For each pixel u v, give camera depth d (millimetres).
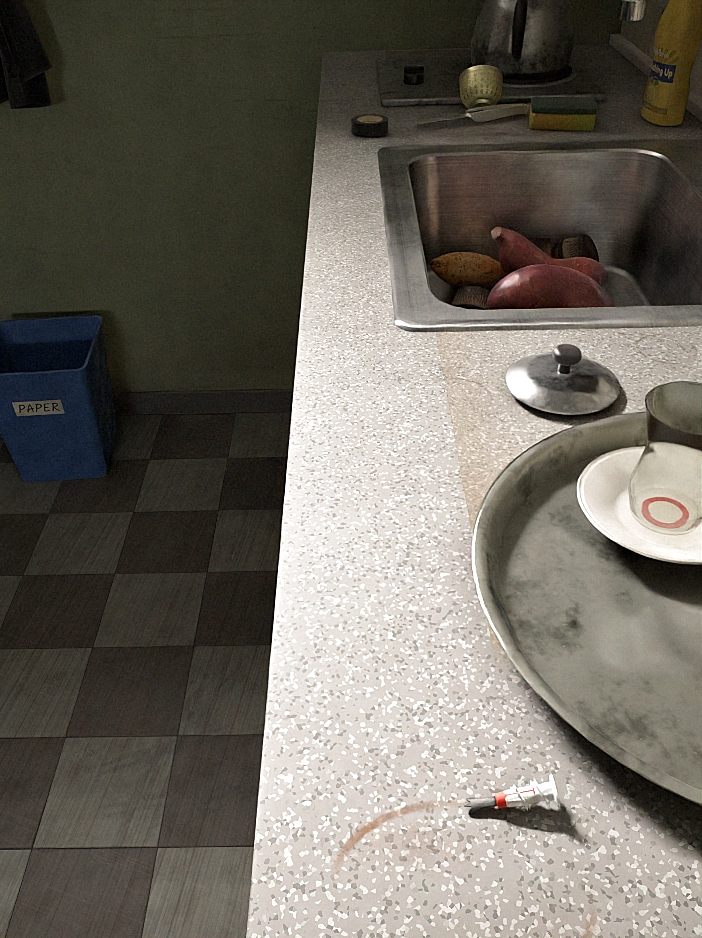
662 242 1101
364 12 1635
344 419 643
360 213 977
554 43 1341
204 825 1318
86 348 2044
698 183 1022
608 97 1347
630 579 498
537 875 364
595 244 1210
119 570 1773
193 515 1909
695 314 758
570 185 1161
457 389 673
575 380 649
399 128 1240
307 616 485
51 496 1976
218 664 1569
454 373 692
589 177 1155
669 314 759
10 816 1338
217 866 1265
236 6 1628
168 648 1602
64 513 1928
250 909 355
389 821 385
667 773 397
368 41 1668
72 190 1861
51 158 1815
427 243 1204
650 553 490
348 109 1328
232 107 1748
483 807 386
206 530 1867
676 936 342
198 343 2113
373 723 427
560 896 356
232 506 1930
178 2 1623
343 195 1025
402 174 1073
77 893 1238
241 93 1731
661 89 1190
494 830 380
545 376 655
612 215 1185
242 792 1361
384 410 651
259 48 1676
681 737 412
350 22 1646
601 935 343
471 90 1252
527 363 674
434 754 412
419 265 855
